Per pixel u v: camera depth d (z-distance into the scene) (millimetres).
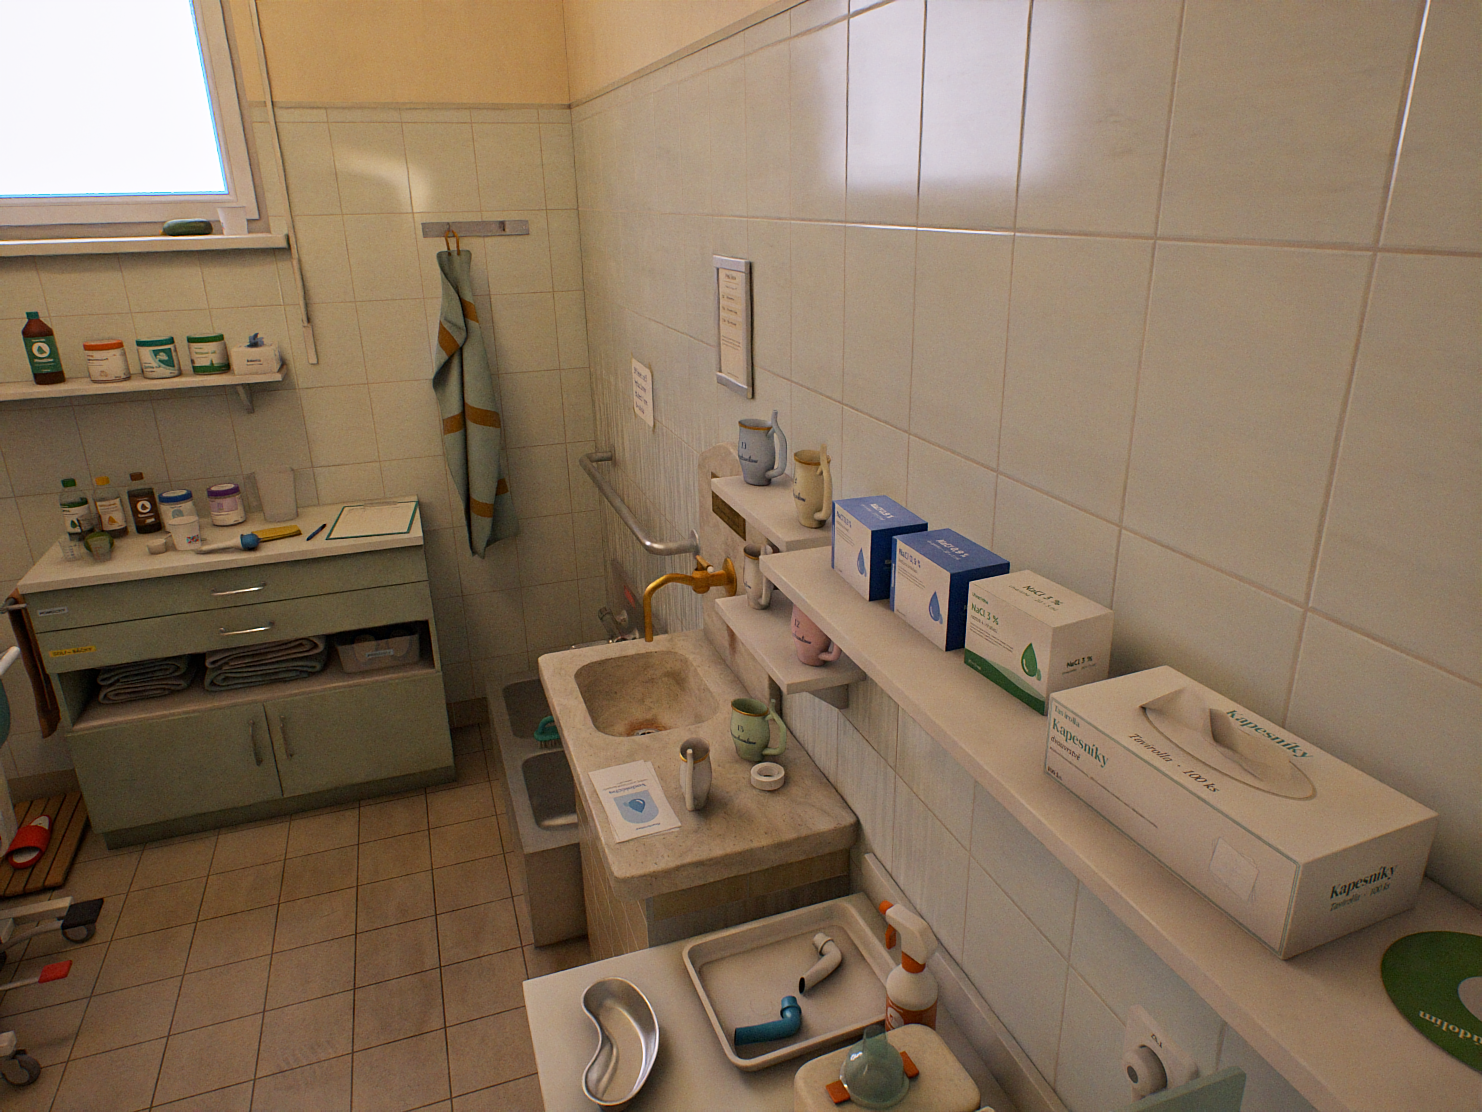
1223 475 770
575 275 3172
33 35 2677
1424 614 629
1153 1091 917
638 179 2351
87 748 2723
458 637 3430
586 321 3227
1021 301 987
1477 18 553
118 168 2835
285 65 2730
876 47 1194
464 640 3441
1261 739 650
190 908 2652
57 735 3090
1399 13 593
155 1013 2311
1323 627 702
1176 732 688
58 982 2409
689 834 1534
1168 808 647
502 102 2941
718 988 1363
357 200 2895
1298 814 597
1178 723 697
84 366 2798
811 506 1376
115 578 2590
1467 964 572
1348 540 673
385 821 3006
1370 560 660
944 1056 1139
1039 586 905
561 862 2395
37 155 2763
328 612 2825
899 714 1381
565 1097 1207
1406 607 640
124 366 2716
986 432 1078
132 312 2795
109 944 2529
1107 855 673
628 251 2544
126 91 2784
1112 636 922
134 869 2812
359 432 3104
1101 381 890
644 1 2105
